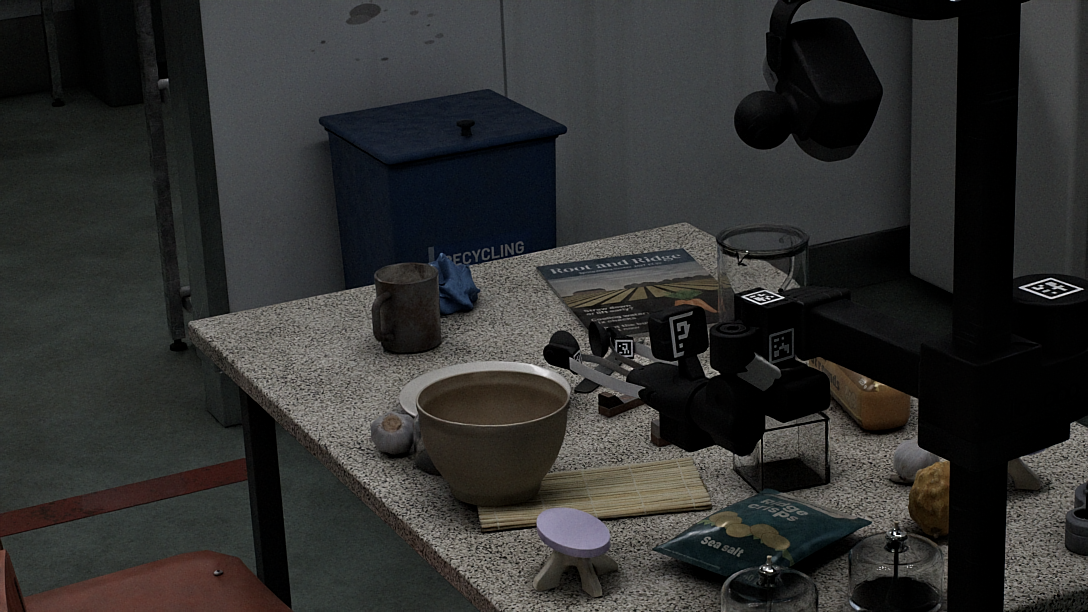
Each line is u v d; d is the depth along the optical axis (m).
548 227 4.359
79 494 4.338
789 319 2.166
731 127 4.946
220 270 4.504
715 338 2.156
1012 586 2.232
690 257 3.171
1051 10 4.533
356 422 2.686
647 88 4.824
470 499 2.430
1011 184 1.890
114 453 4.514
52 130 6.786
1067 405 1.978
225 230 4.491
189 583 2.960
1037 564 2.273
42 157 6.519
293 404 2.746
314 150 4.525
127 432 4.611
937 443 1.968
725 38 4.873
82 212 6.012
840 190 5.125
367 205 4.319
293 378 2.824
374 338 2.942
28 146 6.633
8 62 7.154
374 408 2.723
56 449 4.545
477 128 4.298
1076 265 4.654
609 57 4.761
